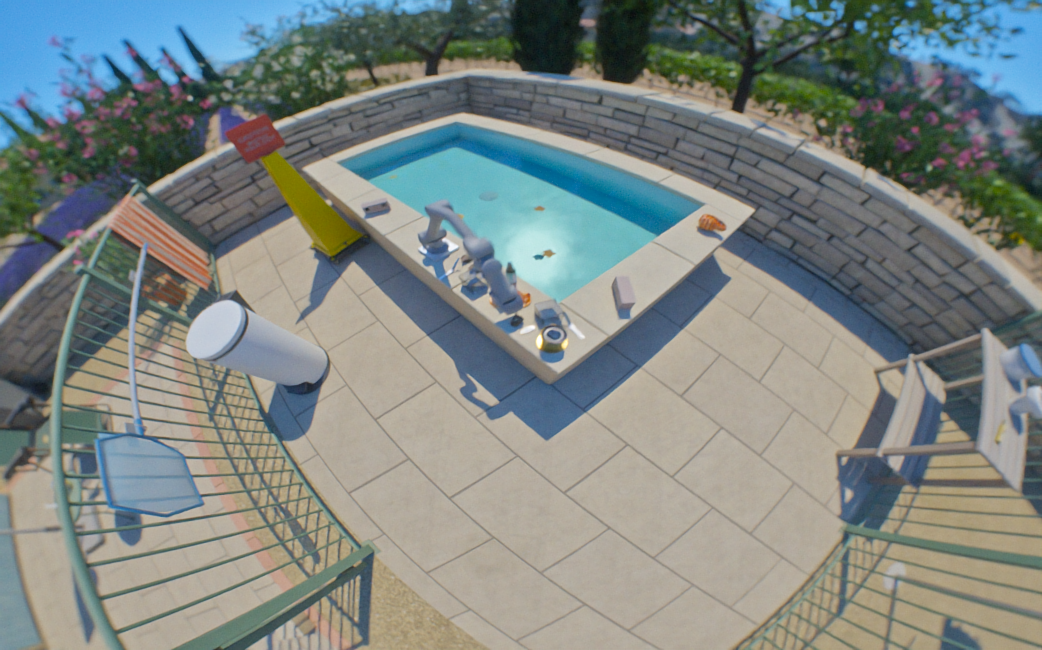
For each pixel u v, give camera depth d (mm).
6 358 1034
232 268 2157
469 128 2399
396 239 1402
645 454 1216
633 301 1027
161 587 650
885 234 1122
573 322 1079
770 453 1125
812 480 992
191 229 2056
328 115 2144
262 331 1106
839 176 1133
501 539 1027
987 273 663
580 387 1435
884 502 800
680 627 653
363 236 2069
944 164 938
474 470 1229
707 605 706
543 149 2044
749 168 1580
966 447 414
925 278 1027
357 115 2314
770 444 1153
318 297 1872
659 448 1225
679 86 4901
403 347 1622
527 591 860
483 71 2582
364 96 2267
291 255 2158
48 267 1250
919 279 1067
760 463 1105
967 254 728
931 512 650
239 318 988
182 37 8483
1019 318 549
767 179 1542
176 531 916
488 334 1541
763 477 1060
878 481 837
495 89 2514
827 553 729
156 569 722
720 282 1752
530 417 1366
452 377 1507
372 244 2132
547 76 2173
